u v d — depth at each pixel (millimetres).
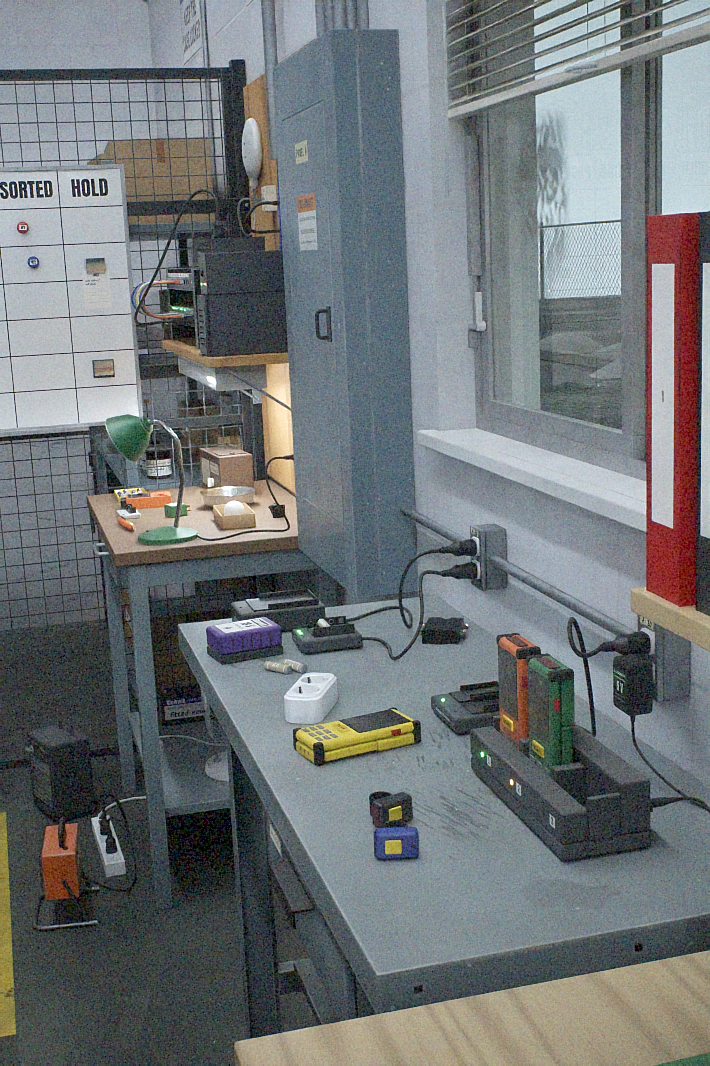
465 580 2418
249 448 4031
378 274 2556
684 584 1037
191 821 3810
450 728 1864
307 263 2789
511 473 2055
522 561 2142
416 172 2460
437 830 1538
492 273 2383
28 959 3089
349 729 1788
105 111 5631
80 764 3842
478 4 2292
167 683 4346
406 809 1559
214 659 2237
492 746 1629
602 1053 1101
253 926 2572
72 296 3789
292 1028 2765
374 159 2513
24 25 5486
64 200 3735
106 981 2979
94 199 3756
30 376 3800
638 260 1849
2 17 5459
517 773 1546
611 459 1955
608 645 1626
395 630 2360
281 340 3146
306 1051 1122
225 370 3192
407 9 2420
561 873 1419
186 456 4586
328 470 2785
